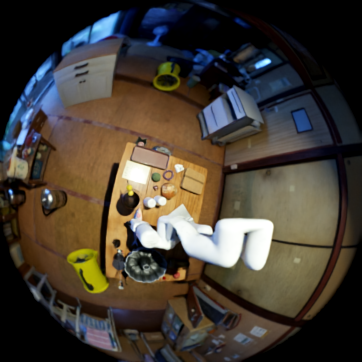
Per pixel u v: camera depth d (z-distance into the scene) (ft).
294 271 1.953
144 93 4.730
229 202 5.758
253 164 4.726
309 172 2.521
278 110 3.628
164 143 5.117
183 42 5.010
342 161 1.095
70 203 3.273
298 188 2.879
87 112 3.535
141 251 2.302
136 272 2.145
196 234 1.323
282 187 3.493
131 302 3.792
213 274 4.961
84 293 2.730
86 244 3.417
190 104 5.850
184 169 2.864
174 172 2.753
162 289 4.615
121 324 3.030
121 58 3.910
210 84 6.028
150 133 4.858
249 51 2.979
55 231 2.741
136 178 2.371
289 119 3.155
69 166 3.294
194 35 4.057
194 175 2.824
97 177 3.871
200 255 1.104
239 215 5.025
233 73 4.912
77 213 3.394
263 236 0.977
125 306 3.583
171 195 2.507
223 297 3.787
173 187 2.523
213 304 3.383
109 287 3.498
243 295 3.107
